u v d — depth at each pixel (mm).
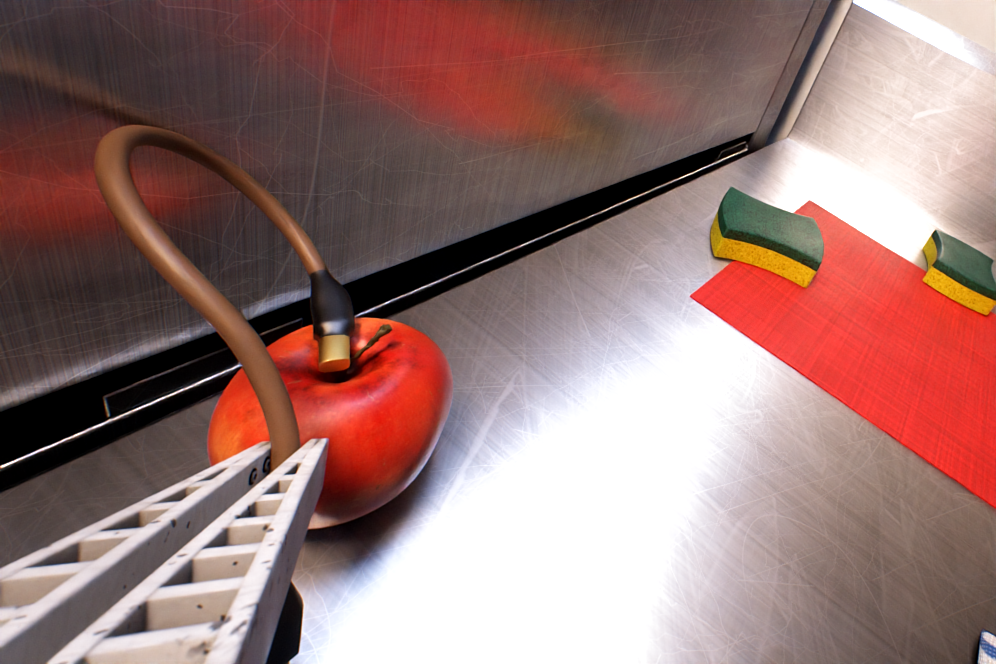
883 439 337
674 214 449
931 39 628
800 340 381
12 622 67
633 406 281
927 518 301
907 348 428
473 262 332
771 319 386
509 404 254
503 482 225
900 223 640
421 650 174
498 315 293
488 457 230
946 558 285
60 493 169
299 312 261
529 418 252
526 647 185
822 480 292
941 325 480
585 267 352
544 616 194
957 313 512
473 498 215
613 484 243
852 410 347
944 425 370
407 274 305
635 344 316
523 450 239
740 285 404
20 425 187
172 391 213
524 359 277
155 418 211
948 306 516
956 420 380
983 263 566
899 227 629
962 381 423
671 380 305
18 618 68
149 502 102
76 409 197
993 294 519
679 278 383
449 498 212
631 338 319
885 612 247
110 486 175
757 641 216
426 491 211
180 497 108
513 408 253
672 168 541
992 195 648
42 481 169
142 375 203
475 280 306
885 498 300
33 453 183
